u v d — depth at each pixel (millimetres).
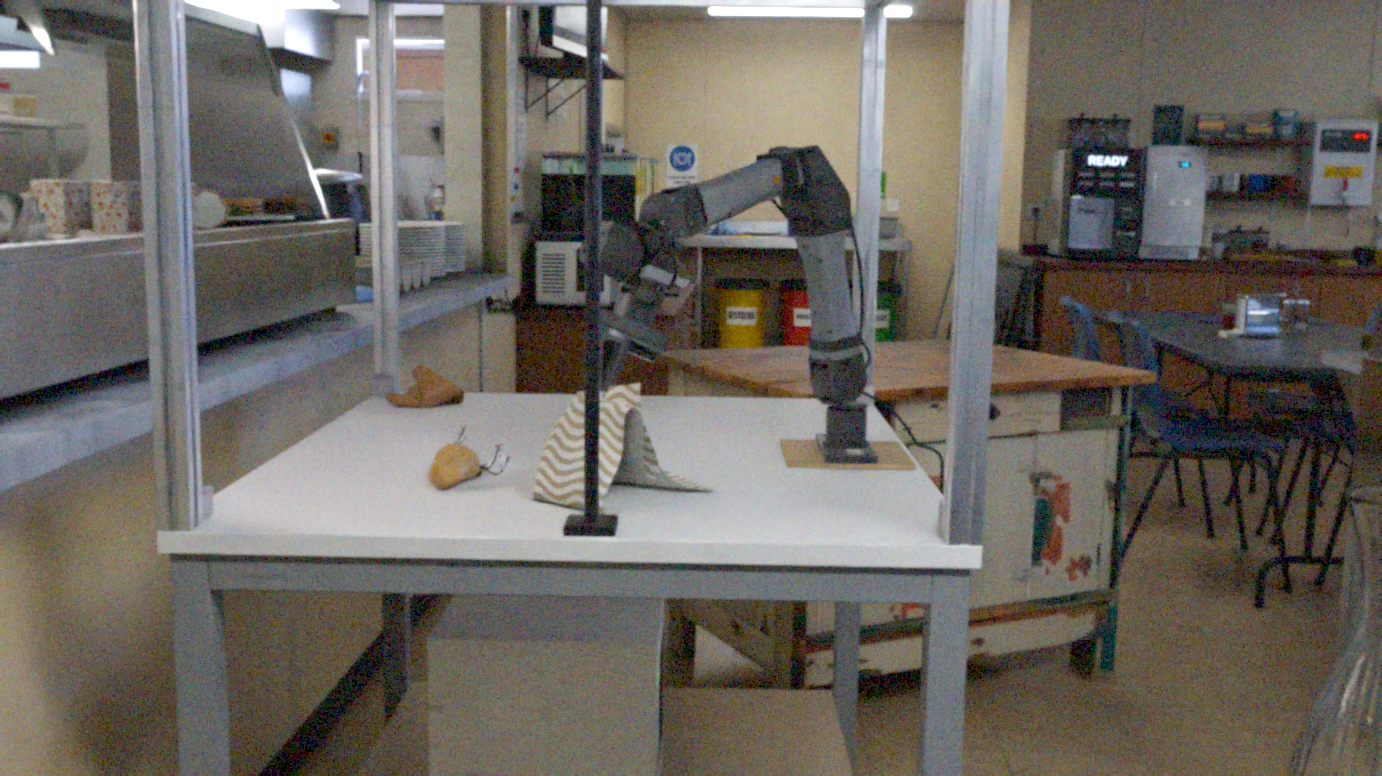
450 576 1571
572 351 5268
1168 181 6825
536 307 5447
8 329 1706
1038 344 6913
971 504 1541
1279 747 3028
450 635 2023
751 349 3637
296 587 1576
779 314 9325
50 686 1825
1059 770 2891
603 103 7923
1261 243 7208
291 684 2787
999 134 1478
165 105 1487
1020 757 2954
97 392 1904
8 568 1715
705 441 2160
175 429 1540
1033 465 3234
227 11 8287
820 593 1568
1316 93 7196
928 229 9186
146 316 2091
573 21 5417
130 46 3126
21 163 5536
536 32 5590
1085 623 3382
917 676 3438
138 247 2059
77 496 1887
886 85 9062
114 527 1998
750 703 2617
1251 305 4599
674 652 3587
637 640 2014
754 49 9074
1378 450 2695
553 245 5299
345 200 4237
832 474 1925
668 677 3404
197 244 2282
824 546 1549
